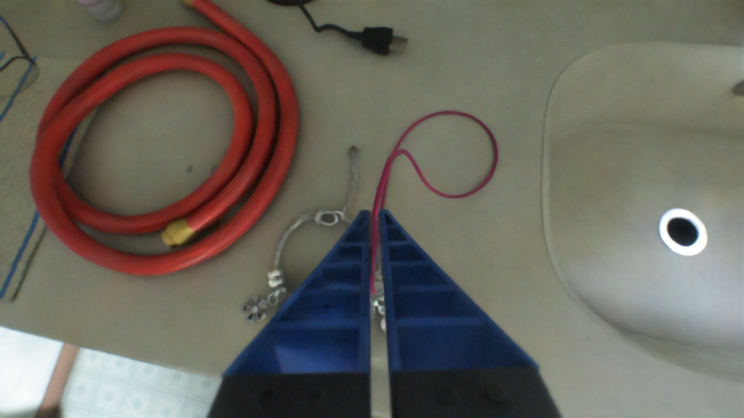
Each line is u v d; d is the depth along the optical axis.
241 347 0.264
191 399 0.961
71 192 0.297
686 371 0.243
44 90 0.342
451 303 0.100
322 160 0.307
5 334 0.807
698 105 0.384
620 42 0.327
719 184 0.420
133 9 0.372
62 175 0.304
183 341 0.267
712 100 0.374
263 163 0.297
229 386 0.070
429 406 0.065
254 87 0.333
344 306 0.100
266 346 0.084
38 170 0.277
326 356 0.090
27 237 0.296
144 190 0.307
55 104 0.315
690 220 0.408
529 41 0.333
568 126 0.426
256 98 0.329
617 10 0.339
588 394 0.242
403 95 0.322
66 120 0.305
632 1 0.341
